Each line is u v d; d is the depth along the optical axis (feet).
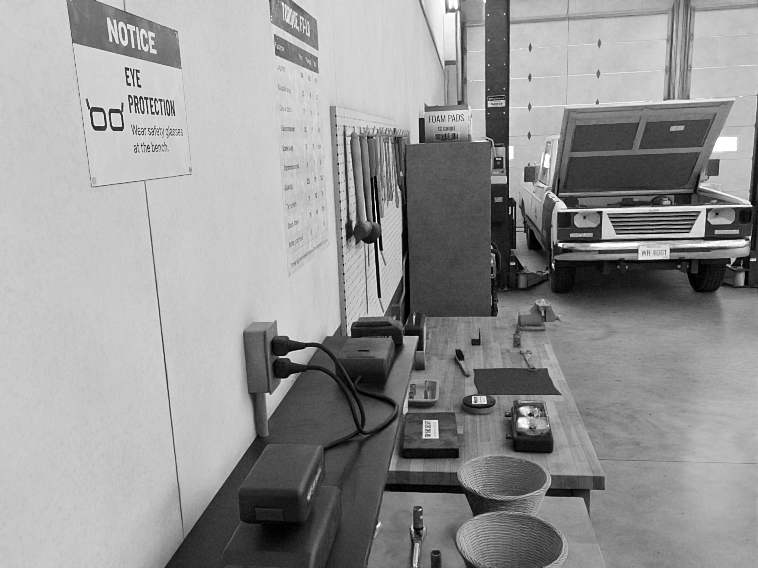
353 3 7.305
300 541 2.498
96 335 2.182
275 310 4.206
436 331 11.173
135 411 2.431
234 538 2.535
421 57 18.596
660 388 16.284
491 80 25.851
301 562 2.403
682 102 23.389
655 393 15.987
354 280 6.823
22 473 1.820
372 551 5.260
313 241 5.260
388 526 5.589
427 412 7.600
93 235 2.172
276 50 4.293
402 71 12.920
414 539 5.307
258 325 3.687
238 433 3.509
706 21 41.529
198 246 3.014
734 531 10.451
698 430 13.955
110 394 2.264
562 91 43.403
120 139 2.345
